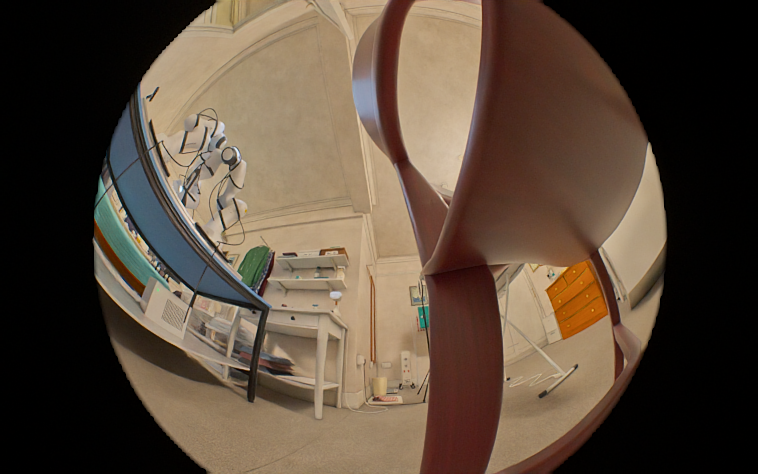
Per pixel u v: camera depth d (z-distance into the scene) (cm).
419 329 262.7
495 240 7.2
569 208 5.5
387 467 15.8
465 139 189.6
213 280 71.5
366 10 55.9
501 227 6.5
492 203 5.4
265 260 172.2
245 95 117.2
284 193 248.0
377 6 49.5
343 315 147.2
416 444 29.2
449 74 123.8
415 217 14.5
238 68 79.8
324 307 153.8
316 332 106.2
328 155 209.0
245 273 158.6
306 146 195.3
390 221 303.2
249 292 77.8
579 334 68.4
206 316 136.7
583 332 62.9
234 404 31.8
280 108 148.0
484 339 7.2
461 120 169.7
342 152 178.9
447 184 246.6
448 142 195.8
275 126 165.3
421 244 12.6
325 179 236.8
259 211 270.0
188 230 38.8
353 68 20.2
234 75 85.5
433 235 12.7
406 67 123.1
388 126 17.8
